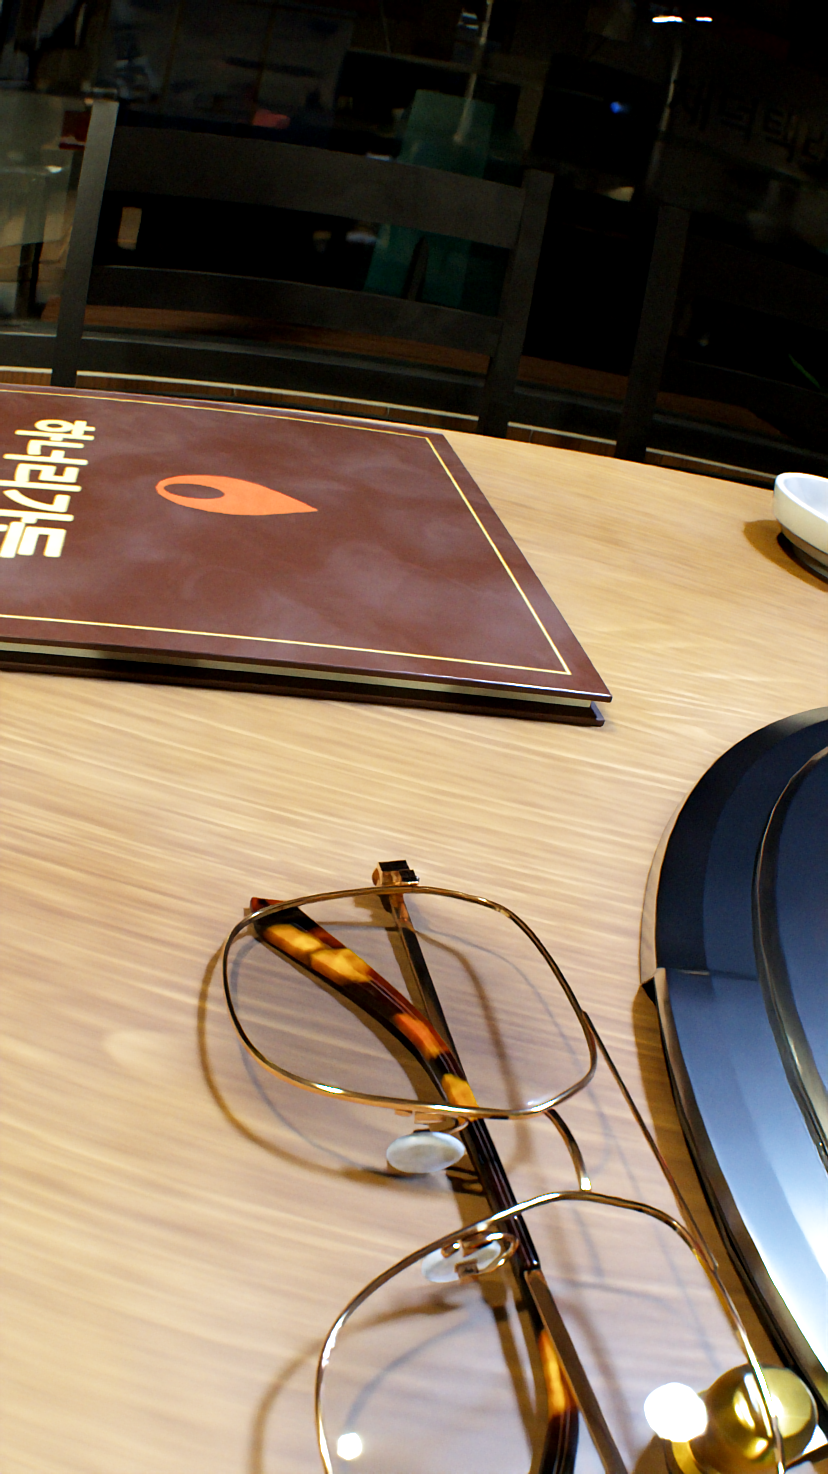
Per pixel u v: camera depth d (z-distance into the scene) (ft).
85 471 1.104
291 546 1.029
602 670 1.008
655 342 3.254
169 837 0.688
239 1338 0.418
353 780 0.780
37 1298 0.412
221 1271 0.444
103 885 0.638
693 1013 0.600
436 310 3.137
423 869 0.712
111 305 2.932
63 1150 0.480
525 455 1.564
